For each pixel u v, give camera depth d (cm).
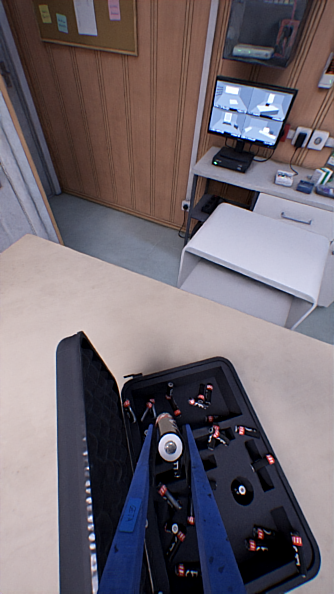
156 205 229.7
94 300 81.3
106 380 45.4
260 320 79.4
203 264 126.7
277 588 36.7
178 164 191.7
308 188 133.5
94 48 158.9
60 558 19.4
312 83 127.9
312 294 79.6
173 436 11.6
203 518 8.0
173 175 200.4
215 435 47.0
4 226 109.9
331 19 110.9
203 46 136.3
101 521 24.6
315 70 124.2
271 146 137.3
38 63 183.3
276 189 136.6
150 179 212.6
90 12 146.6
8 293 81.4
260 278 87.1
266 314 108.8
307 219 138.8
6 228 110.9
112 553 6.9
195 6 126.7
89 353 36.2
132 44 148.9
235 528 46.9
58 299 80.8
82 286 84.8
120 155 208.5
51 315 76.9
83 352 35.4
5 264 89.5
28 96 199.2
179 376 56.7
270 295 115.8
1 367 66.0
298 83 130.2
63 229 230.9
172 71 150.6
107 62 162.7
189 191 202.0
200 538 7.9
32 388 63.0
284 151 154.8
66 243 218.9
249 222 102.5
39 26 164.2
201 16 128.3
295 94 117.8
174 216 229.6
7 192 104.3
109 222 241.0
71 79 181.0
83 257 93.6
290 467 55.1
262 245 93.6
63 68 177.9
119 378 65.7
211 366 58.6
